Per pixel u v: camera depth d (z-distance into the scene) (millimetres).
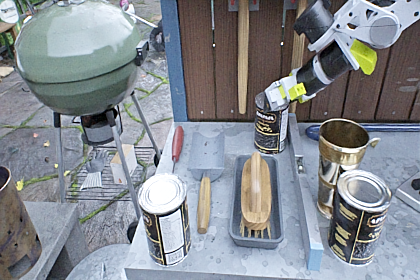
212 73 867
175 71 863
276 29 794
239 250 581
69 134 2494
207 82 882
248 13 746
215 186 715
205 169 699
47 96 1256
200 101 913
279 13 775
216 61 850
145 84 3139
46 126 2601
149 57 3693
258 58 834
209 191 658
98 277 1063
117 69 1288
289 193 686
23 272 1005
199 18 800
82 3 1322
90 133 1542
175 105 914
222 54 839
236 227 617
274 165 725
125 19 1371
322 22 570
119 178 1652
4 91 3169
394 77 823
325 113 891
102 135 1554
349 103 870
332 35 565
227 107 913
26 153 2327
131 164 1710
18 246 969
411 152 773
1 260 947
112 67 1261
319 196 627
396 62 804
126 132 2474
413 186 652
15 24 3421
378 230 507
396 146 794
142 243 605
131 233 1581
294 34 758
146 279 576
